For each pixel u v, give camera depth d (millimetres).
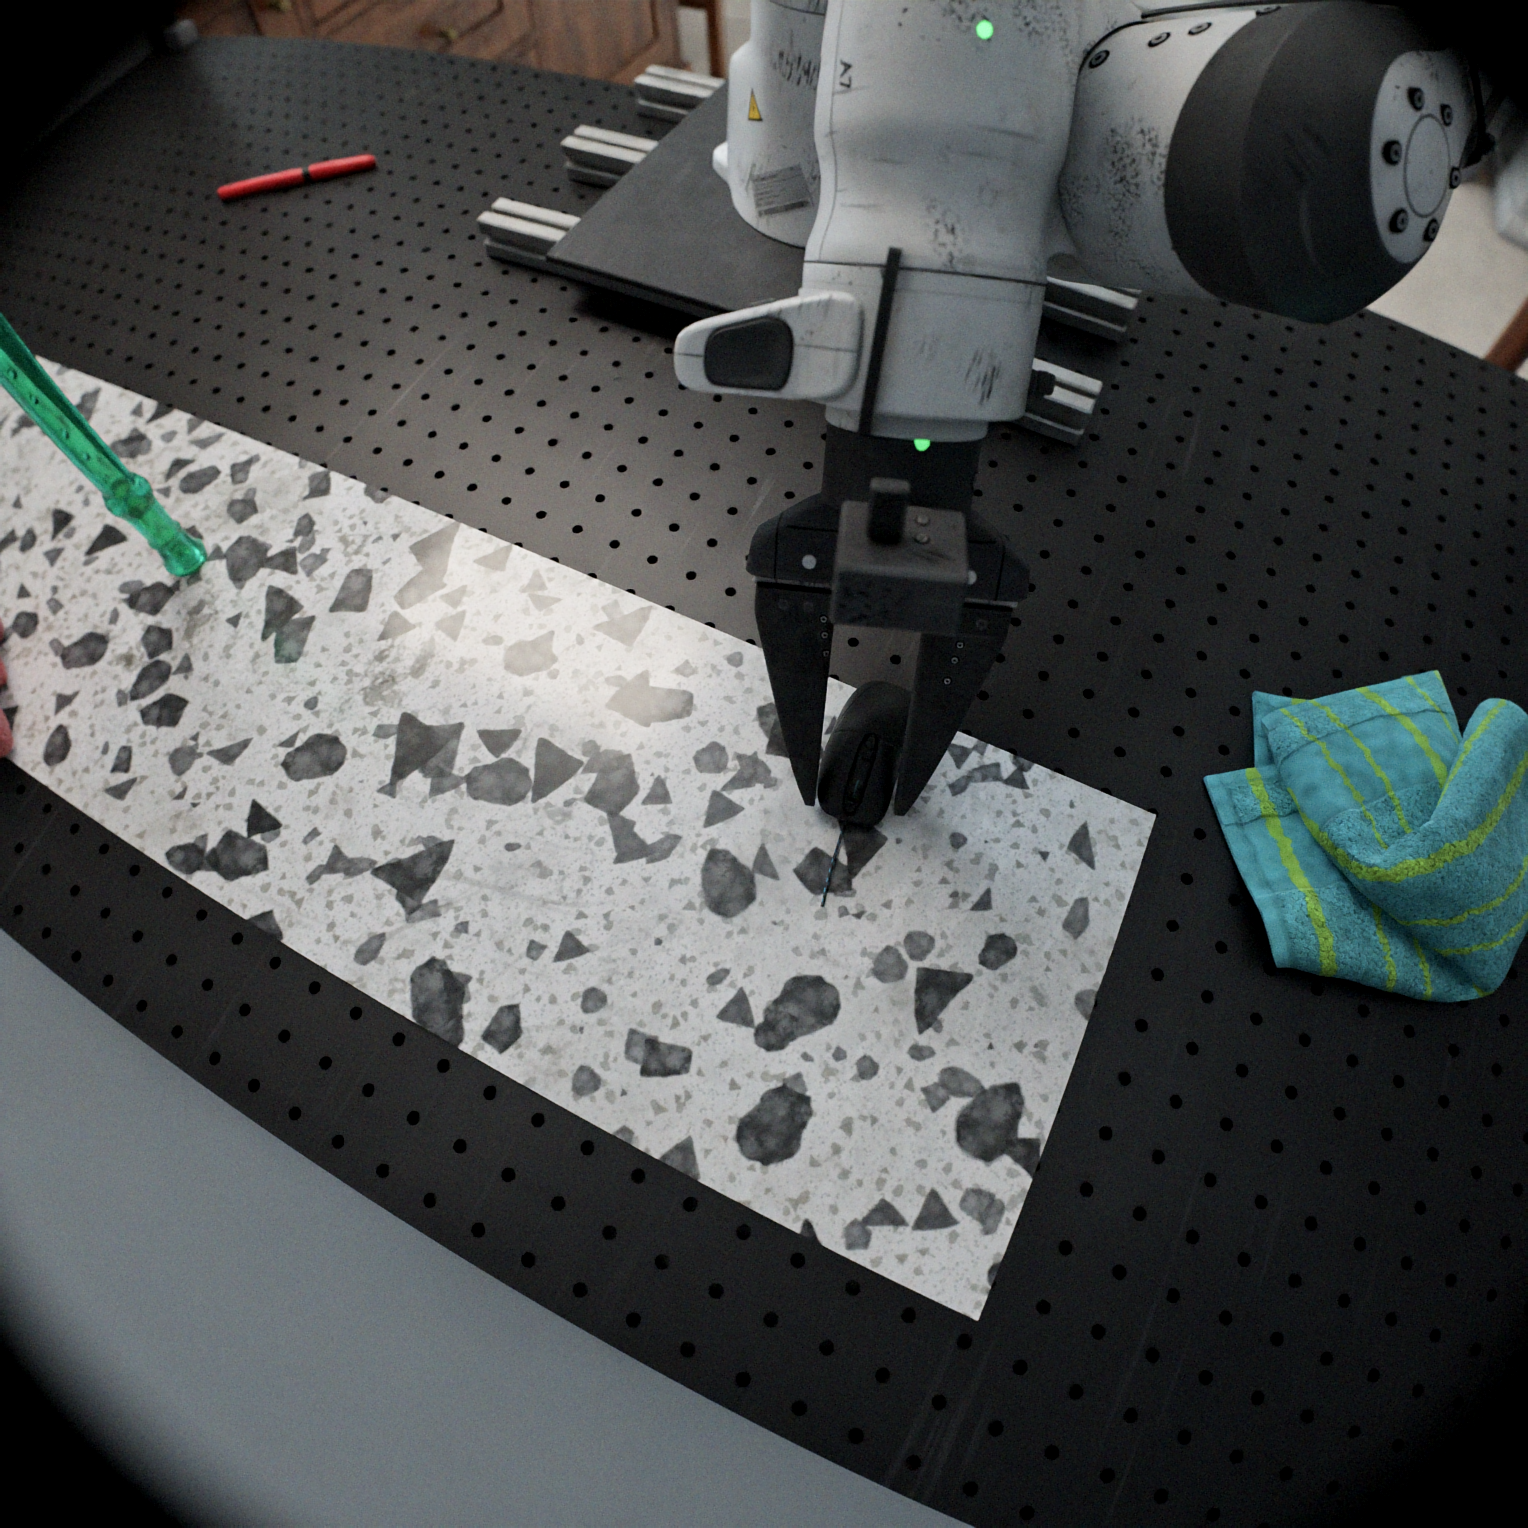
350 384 546
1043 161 256
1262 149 216
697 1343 330
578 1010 383
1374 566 488
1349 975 376
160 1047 374
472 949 394
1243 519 501
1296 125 209
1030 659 460
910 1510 293
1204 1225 347
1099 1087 371
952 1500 305
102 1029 353
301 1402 176
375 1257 290
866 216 264
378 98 707
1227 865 413
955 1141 361
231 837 415
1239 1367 323
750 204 546
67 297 601
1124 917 402
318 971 390
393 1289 271
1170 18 2210
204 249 616
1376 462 525
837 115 256
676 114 664
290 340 566
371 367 552
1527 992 385
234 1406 158
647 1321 333
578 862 411
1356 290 243
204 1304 193
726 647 460
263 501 503
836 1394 322
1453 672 459
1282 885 394
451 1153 359
